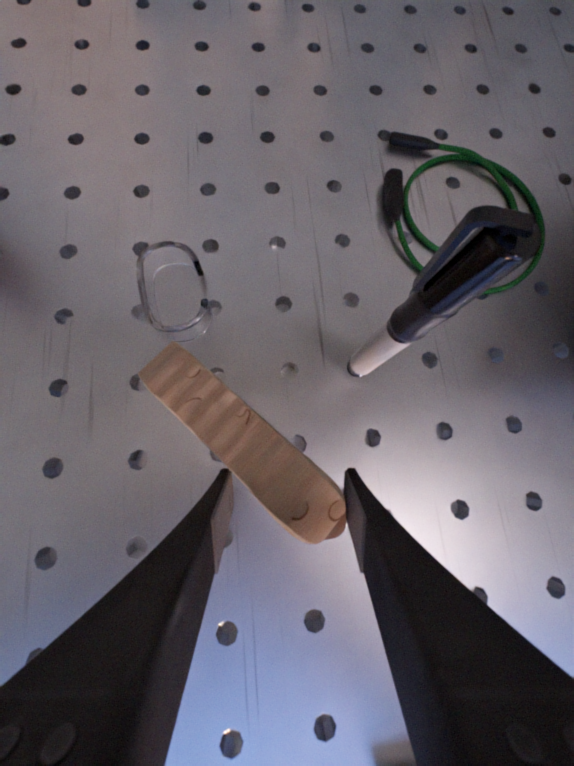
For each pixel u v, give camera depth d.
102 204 0.226
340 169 0.246
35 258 0.213
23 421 0.188
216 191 0.234
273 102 0.257
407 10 0.298
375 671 0.170
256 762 0.158
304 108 0.258
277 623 0.172
